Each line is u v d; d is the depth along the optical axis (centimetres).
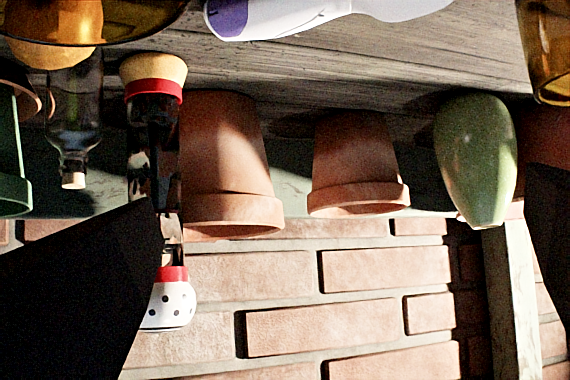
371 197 54.1
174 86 41.1
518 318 79.0
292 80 48.3
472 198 52.1
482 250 87.3
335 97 53.4
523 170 57.2
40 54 27.1
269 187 49.7
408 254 81.3
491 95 53.3
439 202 76.5
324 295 74.8
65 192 56.1
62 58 27.8
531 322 80.0
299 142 68.9
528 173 8.7
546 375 88.7
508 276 80.1
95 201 57.2
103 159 58.4
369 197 54.1
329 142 57.3
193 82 47.2
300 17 30.7
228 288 68.6
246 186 47.1
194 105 48.1
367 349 76.0
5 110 39.9
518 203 75.0
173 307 37.1
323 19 30.9
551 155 56.0
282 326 70.5
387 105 56.7
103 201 57.6
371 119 57.4
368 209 63.7
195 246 68.7
